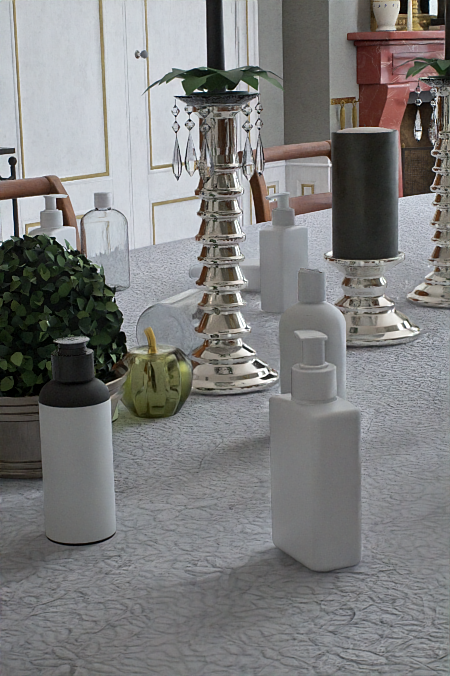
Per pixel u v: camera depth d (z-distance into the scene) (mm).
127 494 1163
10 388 1177
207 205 1487
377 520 1084
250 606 923
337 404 972
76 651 860
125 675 826
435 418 1374
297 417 968
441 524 1071
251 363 1516
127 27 5293
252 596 940
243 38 5889
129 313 1963
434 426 1346
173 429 1359
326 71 6049
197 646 863
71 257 1216
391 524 1074
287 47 6146
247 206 6041
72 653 858
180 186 5665
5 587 967
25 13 4846
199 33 5667
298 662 837
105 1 5175
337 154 1698
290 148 3151
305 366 974
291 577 971
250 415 1404
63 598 944
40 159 4984
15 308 1163
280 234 1906
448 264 1953
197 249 2552
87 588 961
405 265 2324
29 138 4929
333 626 888
